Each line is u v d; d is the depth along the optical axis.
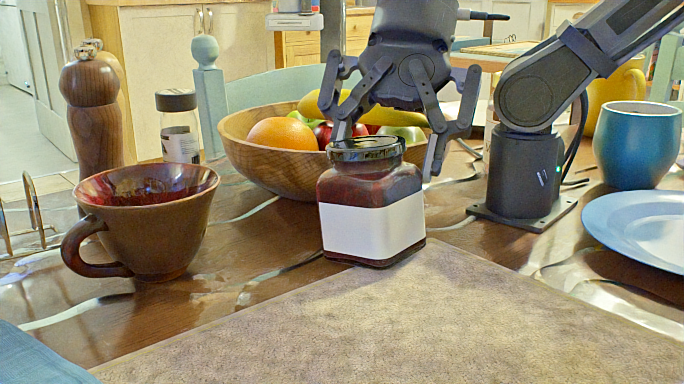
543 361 0.358
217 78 0.867
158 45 2.967
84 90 0.518
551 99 0.515
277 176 0.579
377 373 0.349
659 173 0.636
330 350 0.371
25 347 0.382
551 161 0.555
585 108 0.596
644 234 0.530
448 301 0.426
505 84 0.522
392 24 0.500
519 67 0.516
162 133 0.672
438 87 0.519
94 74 0.520
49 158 3.486
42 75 3.586
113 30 2.901
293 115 0.721
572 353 0.366
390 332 0.389
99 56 0.591
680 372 0.347
